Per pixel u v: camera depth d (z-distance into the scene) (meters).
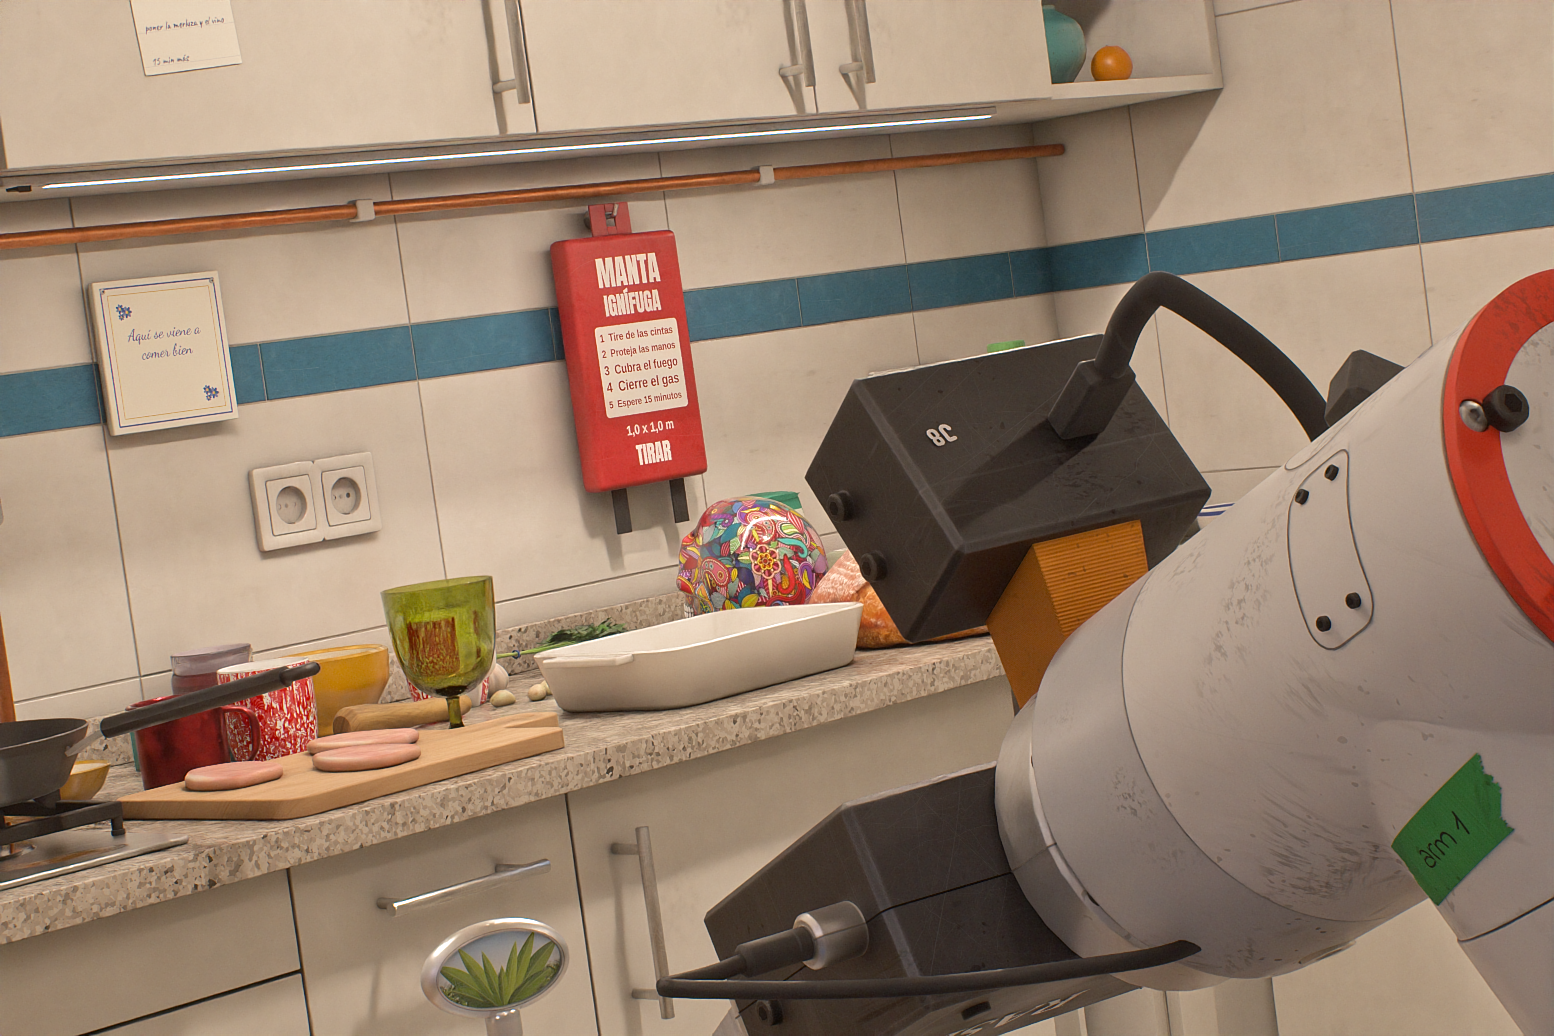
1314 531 0.532
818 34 3.397
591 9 3.164
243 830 2.514
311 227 3.314
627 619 3.579
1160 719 0.569
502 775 2.648
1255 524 0.553
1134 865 0.587
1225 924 0.585
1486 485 0.498
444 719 3.084
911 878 0.614
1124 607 0.595
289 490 3.274
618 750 2.742
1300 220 3.895
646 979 2.805
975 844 0.624
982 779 0.632
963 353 4.040
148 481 3.153
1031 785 0.617
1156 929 0.595
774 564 3.373
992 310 4.085
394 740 2.766
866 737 3.024
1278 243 3.923
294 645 3.270
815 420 3.839
